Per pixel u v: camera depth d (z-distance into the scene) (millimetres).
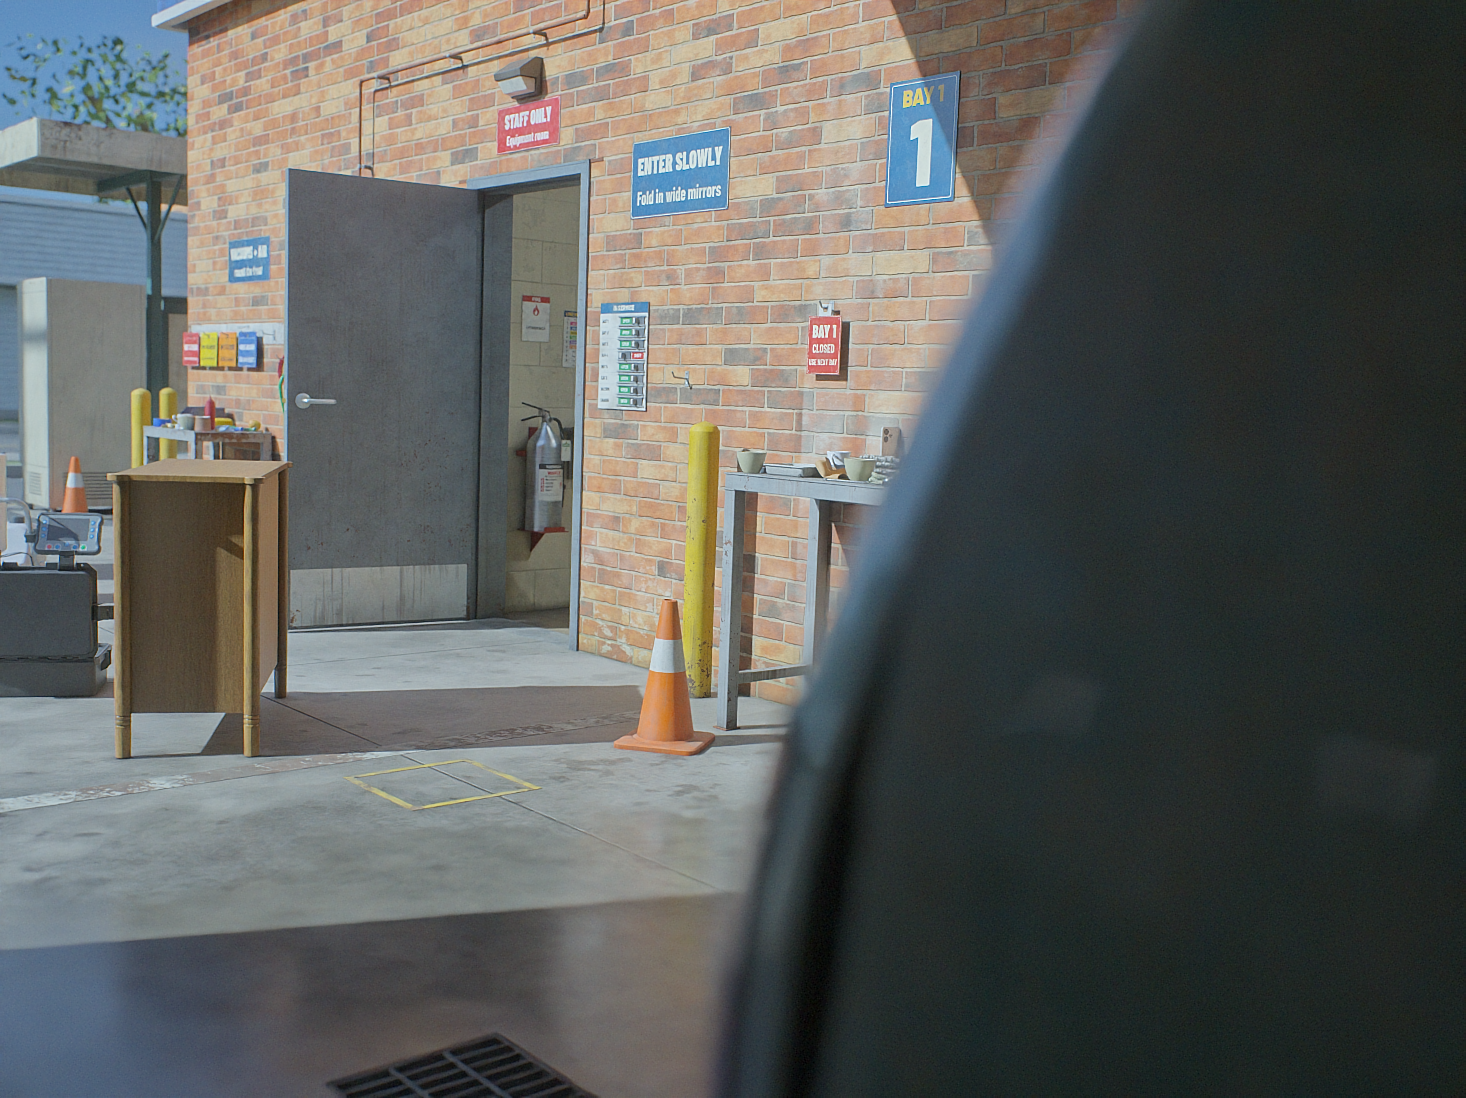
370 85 7544
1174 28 545
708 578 5415
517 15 6508
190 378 9507
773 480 4721
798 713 623
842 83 5033
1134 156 544
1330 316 467
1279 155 496
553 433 7230
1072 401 539
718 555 5623
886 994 563
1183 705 479
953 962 538
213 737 4594
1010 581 545
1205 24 535
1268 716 455
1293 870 440
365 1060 2446
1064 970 499
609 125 6034
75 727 4657
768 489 4741
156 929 2989
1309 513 458
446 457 6842
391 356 6649
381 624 6756
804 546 5264
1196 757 472
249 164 8694
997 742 535
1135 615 500
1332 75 488
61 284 11180
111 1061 2409
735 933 635
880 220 4926
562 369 7417
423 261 6683
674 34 5698
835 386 5116
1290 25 506
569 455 7252
